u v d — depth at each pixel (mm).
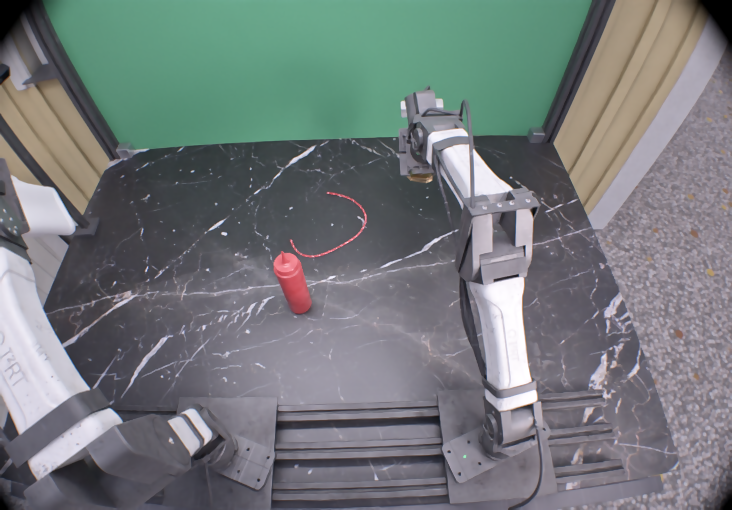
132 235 964
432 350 789
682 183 2225
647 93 1127
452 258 915
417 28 880
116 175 1092
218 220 987
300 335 810
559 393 706
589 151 1336
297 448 661
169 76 951
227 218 990
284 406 701
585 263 904
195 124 1089
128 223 987
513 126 1136
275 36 883
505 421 535
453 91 1032
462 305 599
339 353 788
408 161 814
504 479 622
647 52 994
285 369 770
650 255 1921
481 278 511
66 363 284
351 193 1034
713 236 1993
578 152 1363
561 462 665
